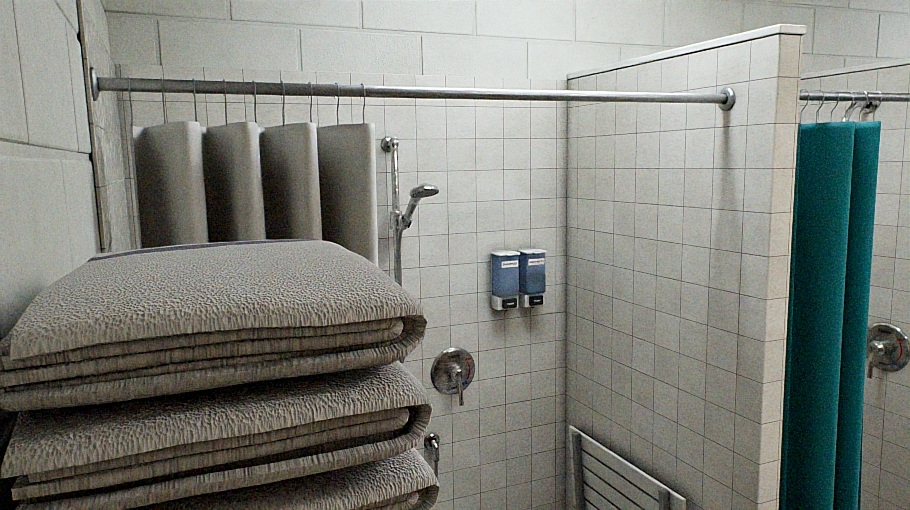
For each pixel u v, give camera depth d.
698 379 1.967
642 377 2.204
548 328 2.588
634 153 2.159
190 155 1.209
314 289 0.420
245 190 1.259
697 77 1.885
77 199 0.962
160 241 1.363
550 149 2.495
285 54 2.094
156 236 1.365
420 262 2.346
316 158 1.316
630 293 2.229
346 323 0.405
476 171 2.388
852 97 1.798
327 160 1.453
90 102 1.184
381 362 0.419
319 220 1.330
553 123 2.486
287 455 0.411
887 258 2.390
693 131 1.913
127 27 1.918
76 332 0.356
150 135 1.335
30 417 0.382
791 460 1.924
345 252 0.543
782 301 1.744
